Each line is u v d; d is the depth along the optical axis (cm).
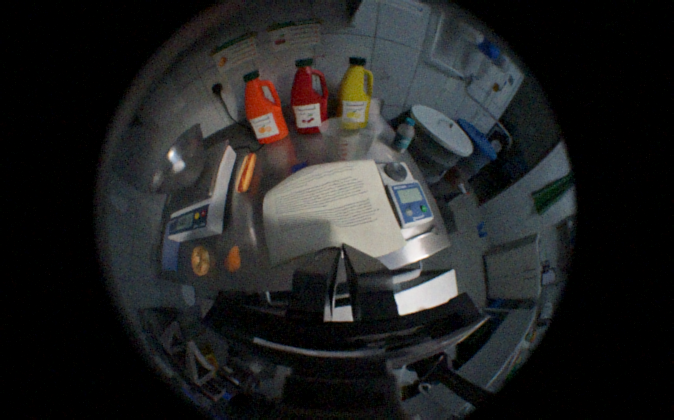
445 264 104.8
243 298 93.8
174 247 27.4
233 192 35.4
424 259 108.1
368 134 44.2
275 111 32.7
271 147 42.0
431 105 44.5
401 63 26.8
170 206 23.8
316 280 6.5
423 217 28.3
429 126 36.2
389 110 49.7
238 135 44.8
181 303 51.5
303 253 11.0
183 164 17.9
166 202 34.9
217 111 30.8
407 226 28.2
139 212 29.1
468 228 118.0
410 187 31.2
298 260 28.8
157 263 23.4
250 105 27.5
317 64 27.8
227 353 22.9
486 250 105.6
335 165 23.0
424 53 19.8
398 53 22.8
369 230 19.9
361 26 14.1
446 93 35.5
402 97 42.5
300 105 32.6
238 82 24.8
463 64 16.3
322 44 20.6
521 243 48.0
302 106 33.0
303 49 21.4
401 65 27.7
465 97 33.6
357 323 5.0
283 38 15.7
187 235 24.2
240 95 29.9
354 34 17.4
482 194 137.8
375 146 41.8
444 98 38.7
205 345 49.2
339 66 29.5
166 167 20.8
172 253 26.4
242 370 16.1
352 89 30.2
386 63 27.8
